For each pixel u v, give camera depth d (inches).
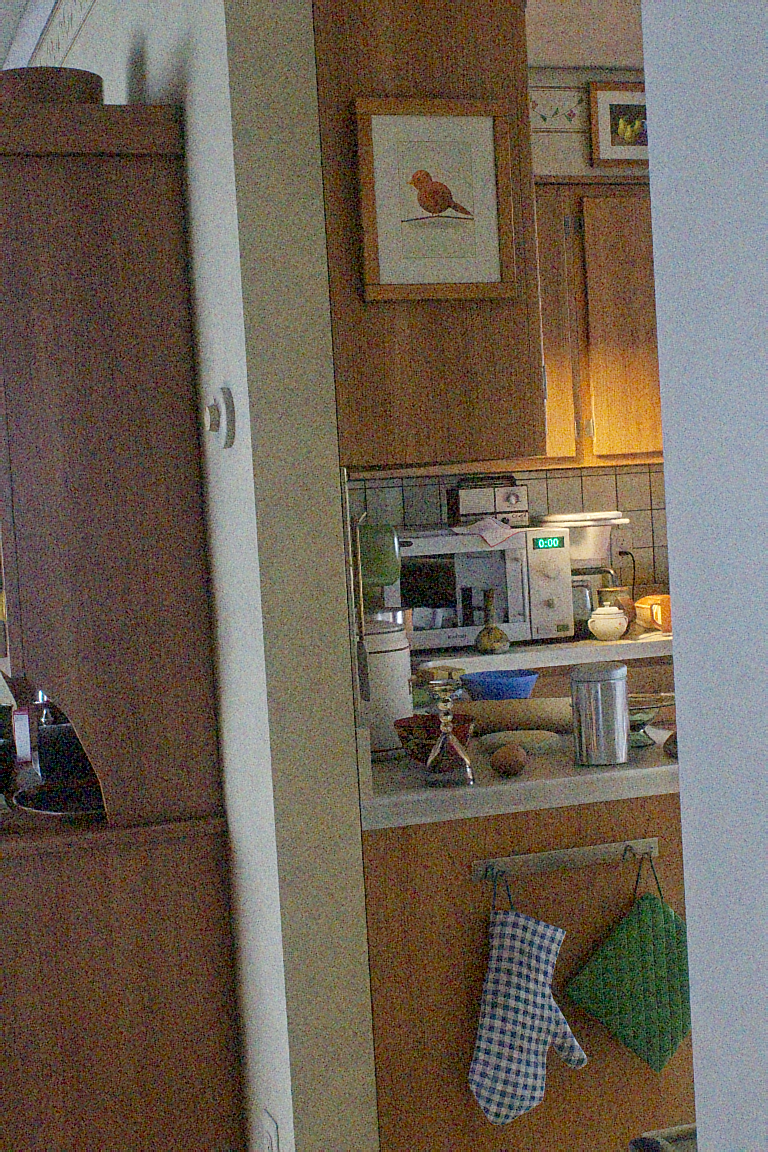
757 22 28.26
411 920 92.60
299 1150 90.91
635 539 197.88
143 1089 100.37
